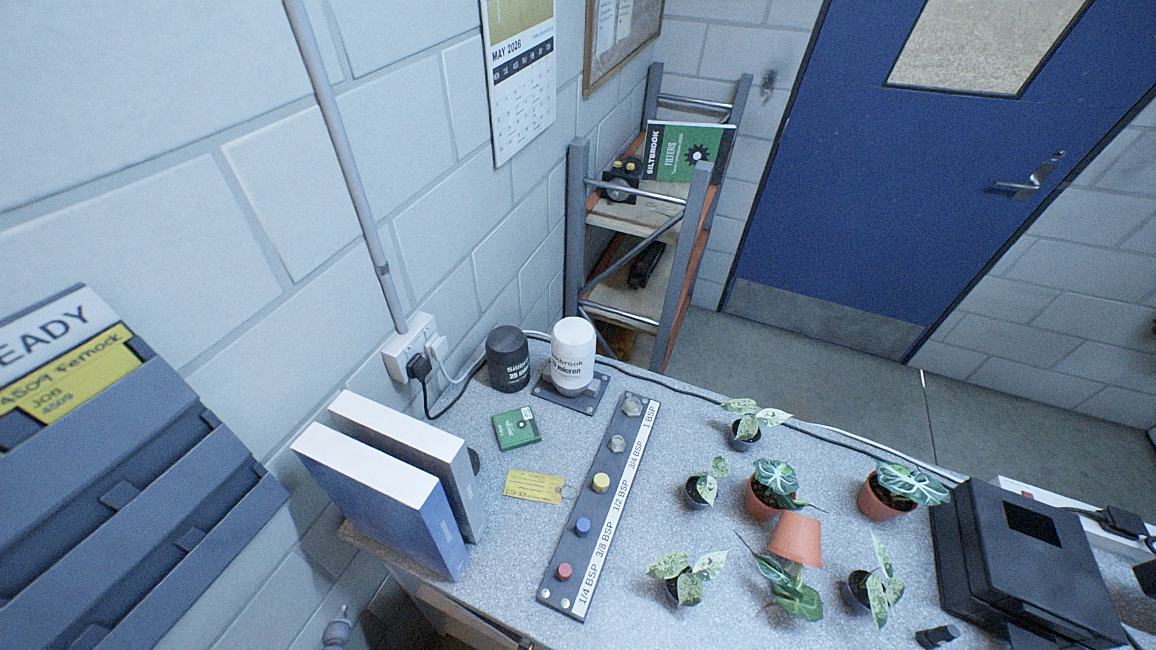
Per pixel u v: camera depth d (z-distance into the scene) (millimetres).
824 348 2443
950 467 1963
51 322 387
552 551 803
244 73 470
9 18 332
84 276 404
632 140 1997
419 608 1283
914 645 716
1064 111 1538
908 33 1558
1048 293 1896
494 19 808
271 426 638
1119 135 1531
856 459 935
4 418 378
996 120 1611
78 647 486
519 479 892
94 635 496
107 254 413
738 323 2570
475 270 1050
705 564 689
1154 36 1381
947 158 1730
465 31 765
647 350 2230
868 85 1680
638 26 1557
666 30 1821
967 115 1630
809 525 726
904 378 2304
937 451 2015
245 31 461
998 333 2075
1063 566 688
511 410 993
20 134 349
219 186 480
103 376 425
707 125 1553
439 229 871
